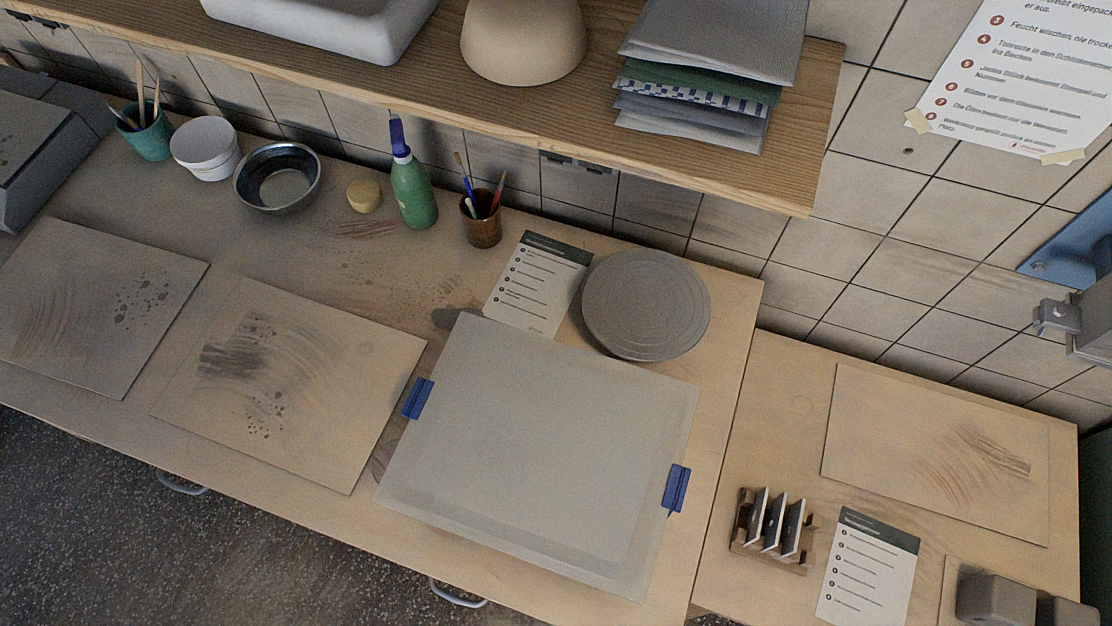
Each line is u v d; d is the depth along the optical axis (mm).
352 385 1146
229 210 1335
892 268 1121
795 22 670
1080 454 1313
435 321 1208
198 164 1304
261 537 1875
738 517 1204
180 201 1347
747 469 1255
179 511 1912
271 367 1164
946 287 1114
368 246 1290
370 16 750
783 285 1271
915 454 1260
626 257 1148
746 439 1283
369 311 1221
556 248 1282
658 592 989
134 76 1432
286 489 1067
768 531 1155
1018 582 1150
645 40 660
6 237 1310
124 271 1262
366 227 1311
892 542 1188
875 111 868
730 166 711
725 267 1286
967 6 714
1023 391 1294
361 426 1111
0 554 1857
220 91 1367
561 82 773
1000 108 800
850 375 1339
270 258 1279
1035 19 698
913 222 1013
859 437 1277
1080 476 1294
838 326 1326
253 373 1159
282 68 790
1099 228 891
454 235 1300
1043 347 1158
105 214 1334
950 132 853
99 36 1346
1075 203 881
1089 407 1263
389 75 782
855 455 1261
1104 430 1267
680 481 847
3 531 1887
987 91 787
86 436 1112
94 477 1961
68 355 1179
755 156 717
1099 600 1147
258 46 809
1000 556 1175
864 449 1266
